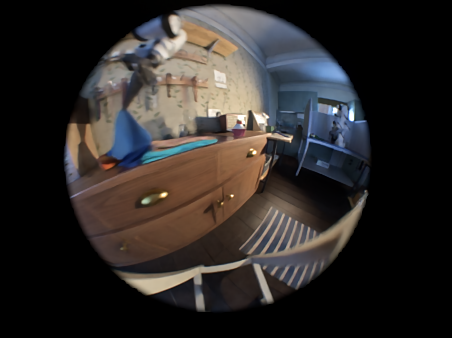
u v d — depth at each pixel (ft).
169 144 0.574
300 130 4.907
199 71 1.375
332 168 2.163
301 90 3.792
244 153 1.328
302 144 4.929
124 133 0.445
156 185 0.580
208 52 1.138
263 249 1.095
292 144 5.780
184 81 1.274
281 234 1.300
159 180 0.591
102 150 0.607
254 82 2.807
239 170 1.394
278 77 4.209
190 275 0.335
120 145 0.386
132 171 0.358
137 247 0.381
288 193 2.650
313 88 2.646
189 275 0.323
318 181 2.558
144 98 0.957
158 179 0.583
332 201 1.131
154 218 0.577
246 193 2.004
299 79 3.084
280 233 1.341
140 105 0.963
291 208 1.971
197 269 0.546
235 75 2.054
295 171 3.993
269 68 2.949
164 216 0.634
